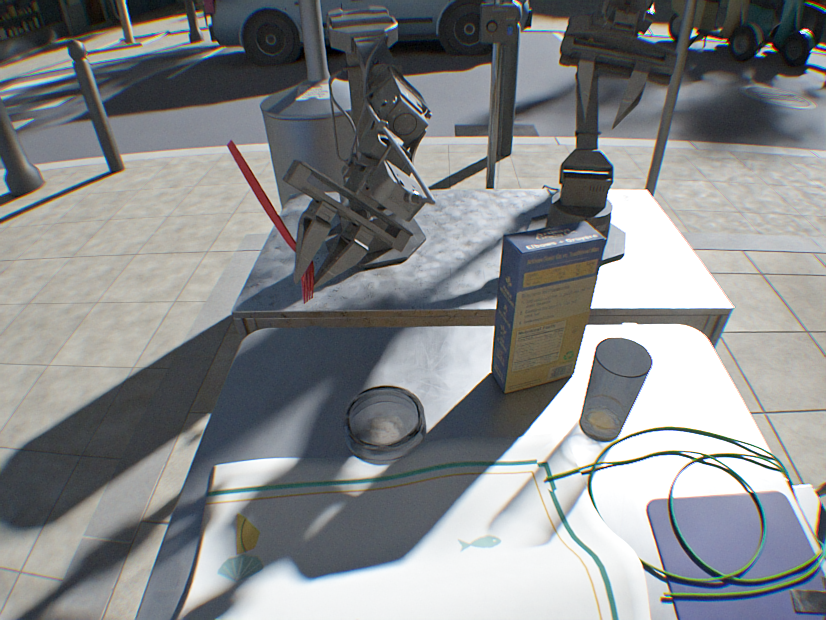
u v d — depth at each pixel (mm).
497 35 1517
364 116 858
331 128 1504
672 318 855
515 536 474
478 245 1012
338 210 516
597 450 558
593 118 936
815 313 1850
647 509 496
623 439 568
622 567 391
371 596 395
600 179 921
